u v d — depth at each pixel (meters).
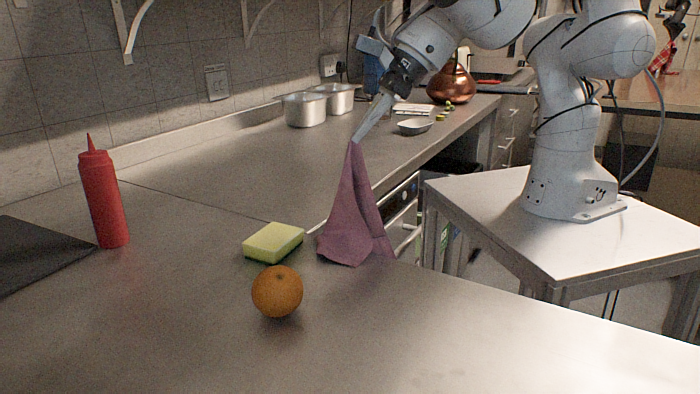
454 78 1.777
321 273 0.707
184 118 1.342
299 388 0.496
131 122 1.197
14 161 0.977
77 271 0.726
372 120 0.700
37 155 1.014
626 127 3.366
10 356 0.551
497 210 0.951
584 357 0.530
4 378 0.518
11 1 0.916
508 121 2.297
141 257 0.763
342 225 0.804
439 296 0.646
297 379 0.508
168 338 0.575
